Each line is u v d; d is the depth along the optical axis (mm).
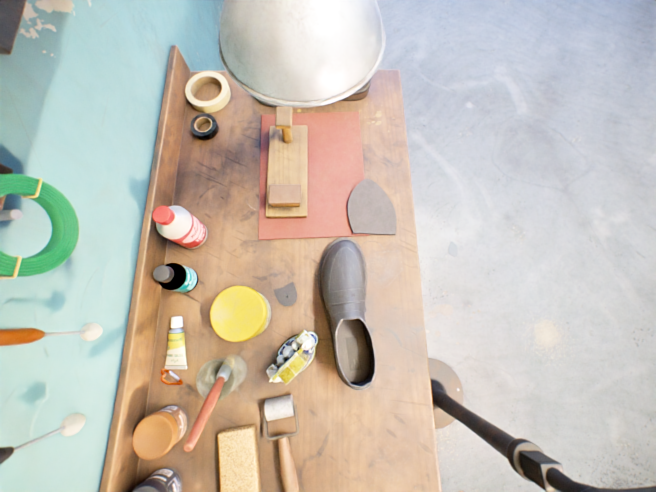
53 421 392
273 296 618
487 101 1485
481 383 1144
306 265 636
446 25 1613
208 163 698
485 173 1380
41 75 380
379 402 567
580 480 1065
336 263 578
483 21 1621
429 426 556
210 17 960
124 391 502
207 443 547
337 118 727
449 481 1060
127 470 509
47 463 385
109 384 491
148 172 608
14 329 286
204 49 907
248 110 737
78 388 430
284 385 574
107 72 494
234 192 679
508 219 1321
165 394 568
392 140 716
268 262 637
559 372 1156
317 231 651
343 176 686
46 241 382
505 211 1331
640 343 1187
